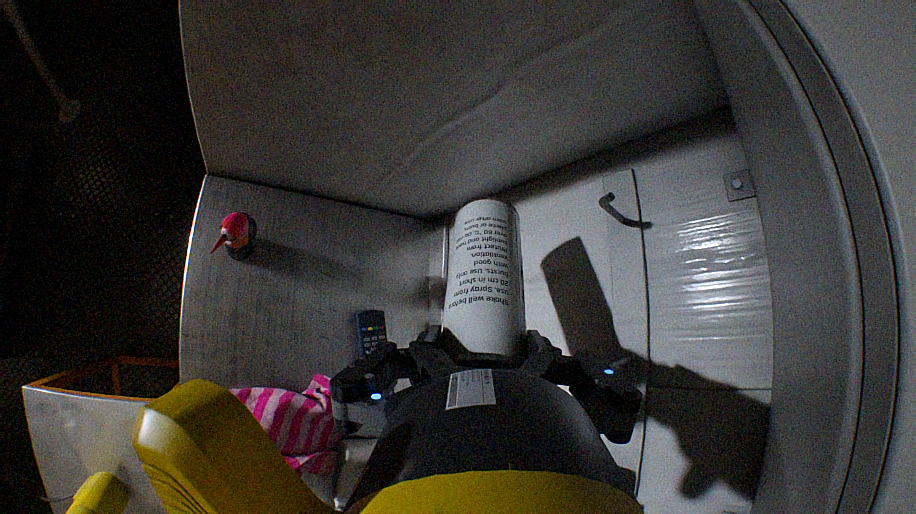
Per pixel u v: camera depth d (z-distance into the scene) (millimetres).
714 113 237
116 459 259
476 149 358
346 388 112
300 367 423
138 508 251
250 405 341
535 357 145
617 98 247
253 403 345
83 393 258
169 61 820
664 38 167
